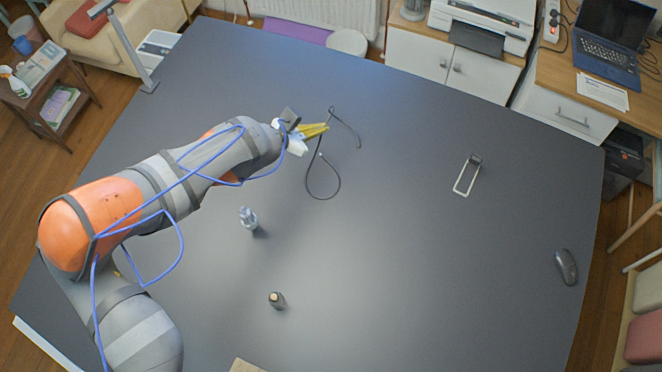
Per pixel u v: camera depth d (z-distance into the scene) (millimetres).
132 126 1355
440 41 1696
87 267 592
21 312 1071
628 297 1659
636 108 1337
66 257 560
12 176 2151
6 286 1845
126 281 668
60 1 1974
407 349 1028
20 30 2531
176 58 1482
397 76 1404
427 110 1340
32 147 2236
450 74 1842
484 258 1124
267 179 1249
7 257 1920
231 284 1115
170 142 1319
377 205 1203
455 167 1248
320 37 2365
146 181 704
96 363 1013
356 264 1131
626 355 1501
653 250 1830
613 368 1522
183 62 1470
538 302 1061
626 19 1365
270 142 955
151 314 612
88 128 2270
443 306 1072
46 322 1060
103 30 2023
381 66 1425
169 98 1399
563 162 1246
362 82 1396
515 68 1642
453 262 1123
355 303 1085
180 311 1084
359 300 1089
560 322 1031
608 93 1361
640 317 1508
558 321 1033
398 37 1774
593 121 1447
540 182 1218
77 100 2168
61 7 1990
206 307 1088
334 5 2130
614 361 1538
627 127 2072
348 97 1370
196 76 1436
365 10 2082
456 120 1321
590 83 1381
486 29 1614
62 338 1041
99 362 1014
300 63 1441
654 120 1313
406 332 1047
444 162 1257
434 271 1115
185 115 1363
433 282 1102
